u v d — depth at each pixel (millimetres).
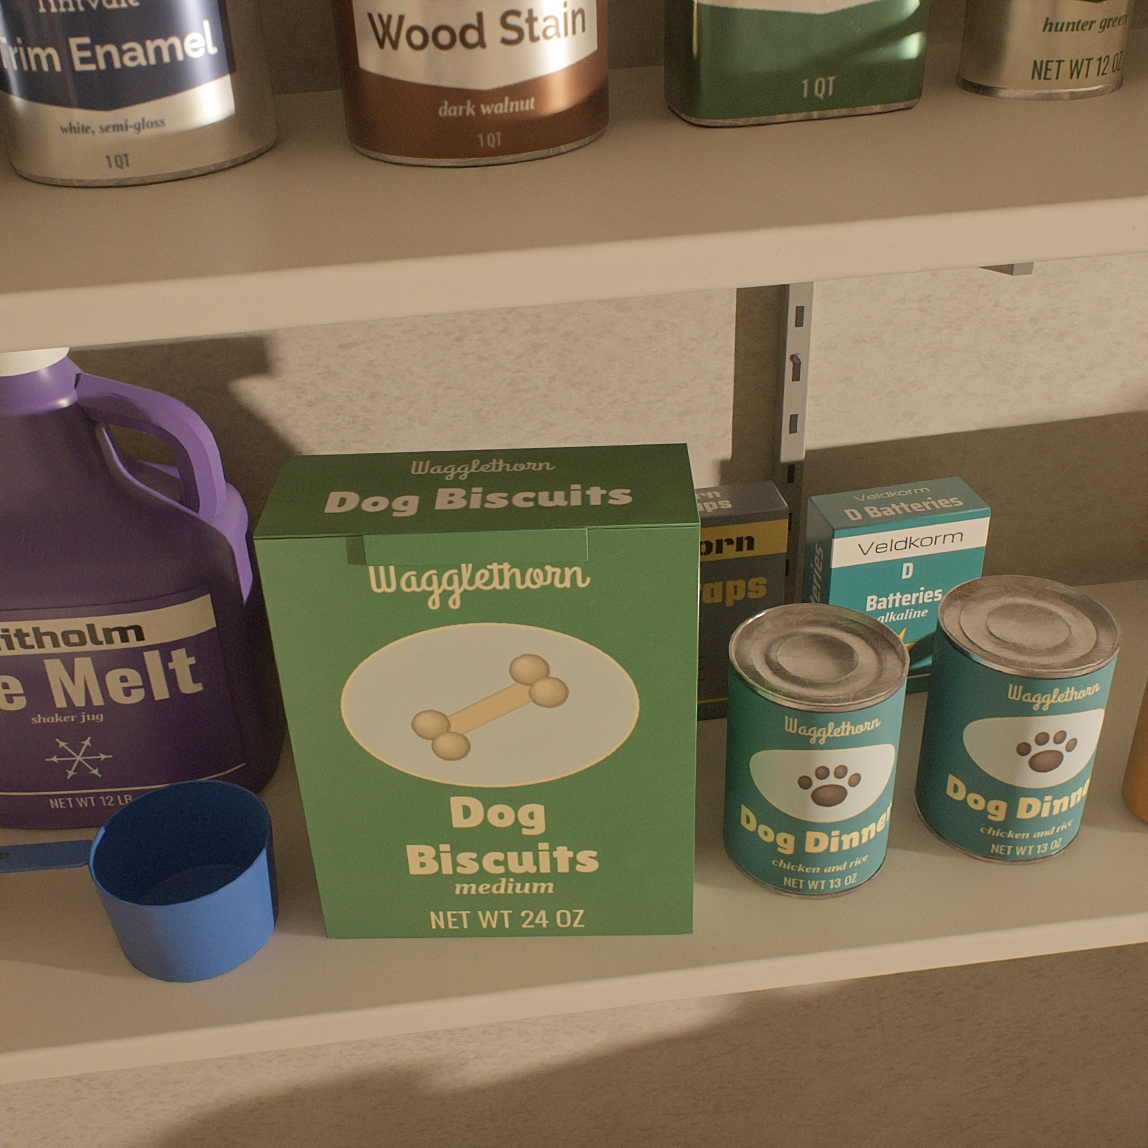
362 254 400
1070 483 784
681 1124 1056
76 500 597
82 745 631
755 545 658
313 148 516
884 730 557
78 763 637
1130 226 412
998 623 591
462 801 547
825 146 479
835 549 663
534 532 477
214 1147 1008
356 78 482
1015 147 465
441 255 395
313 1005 560
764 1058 1025
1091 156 450
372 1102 1001
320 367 695
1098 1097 1099
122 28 453
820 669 568
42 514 596
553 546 480
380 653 509
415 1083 995
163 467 644
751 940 579
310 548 485
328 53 616
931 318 719
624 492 497
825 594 681
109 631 598
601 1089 1023
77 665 607
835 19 493
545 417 724
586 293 404
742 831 601
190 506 619
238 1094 980
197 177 488
